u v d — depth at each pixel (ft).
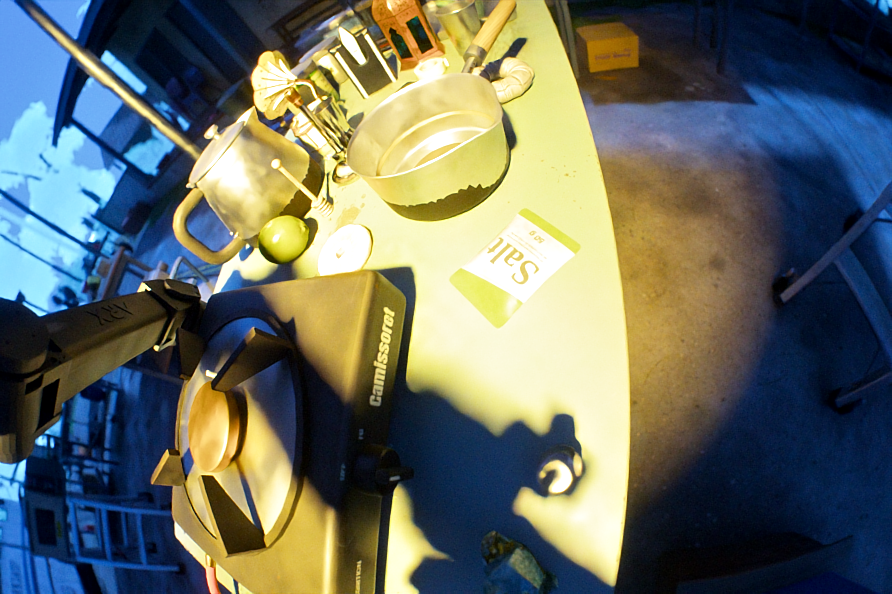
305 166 1.326
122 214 16.432
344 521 0.572
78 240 3.965
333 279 0.801
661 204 3.292
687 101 3.666
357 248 1.121
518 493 0.673
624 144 3.787
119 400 7.563
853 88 2.224
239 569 0.572
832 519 1.262
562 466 0.485
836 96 2.443
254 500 0.629
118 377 8.265
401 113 1.104
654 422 2.552
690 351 2.643
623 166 3.668
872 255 1.812
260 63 1.146
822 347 1.979
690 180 3.243
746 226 2.774
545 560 0.585
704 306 2.727
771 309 2.390
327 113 1.247
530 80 1.148
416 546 0.696
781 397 2.069
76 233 36.754
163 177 13.338
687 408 2.470
